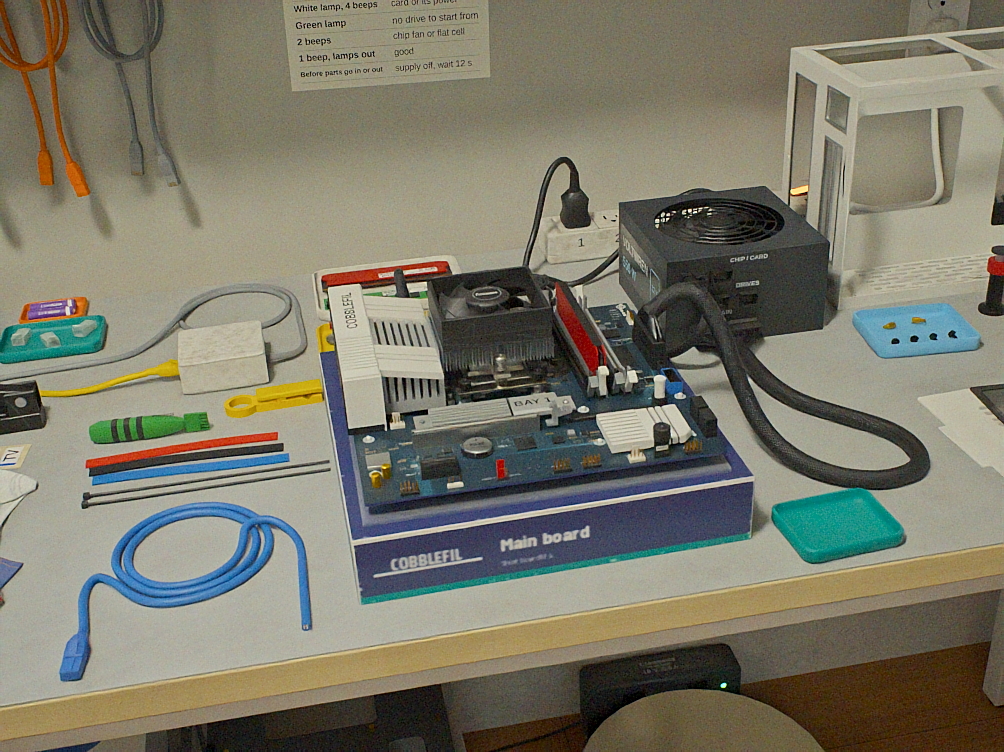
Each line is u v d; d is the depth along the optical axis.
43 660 0.769
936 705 1.734
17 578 0.845
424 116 1.309
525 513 0.793
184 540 0.875
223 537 0.875
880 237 1.211
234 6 1.221
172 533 0.883
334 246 1.359
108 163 1.270
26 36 1.198
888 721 1.712
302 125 1.289
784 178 1.233
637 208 1.168
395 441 0.851
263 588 0.821
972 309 1.135
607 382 0.899
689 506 0.818
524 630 0.782
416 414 0.882
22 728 0.744
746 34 1.333
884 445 0.939
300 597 0.803
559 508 0.797
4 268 1.301
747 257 1.065
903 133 1.425
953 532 0.838
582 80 1.323
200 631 0.786
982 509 0.860
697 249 1.074
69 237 1.299
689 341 1.025
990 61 1.097
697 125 1.372
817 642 1.778
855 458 0.925
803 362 1.062
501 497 0.810
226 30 1.230
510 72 1.304
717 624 0.858
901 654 1.822
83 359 1.136
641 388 0.899
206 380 1.059
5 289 1.312
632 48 1.317
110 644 0.779
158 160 1.229
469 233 1.382
